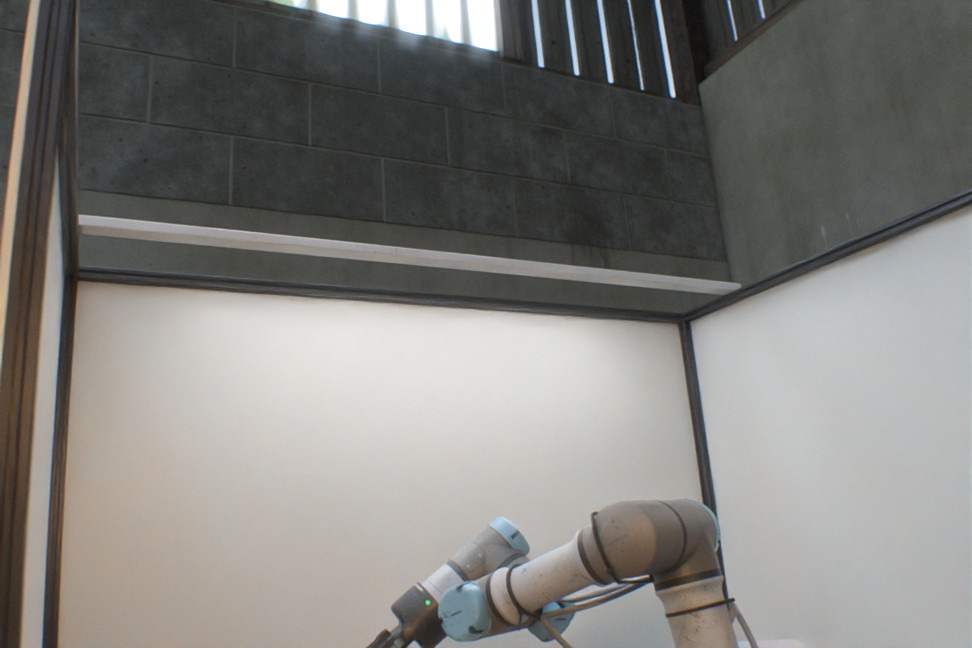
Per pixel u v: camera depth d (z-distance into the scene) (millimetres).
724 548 1654
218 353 1322
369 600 1322
